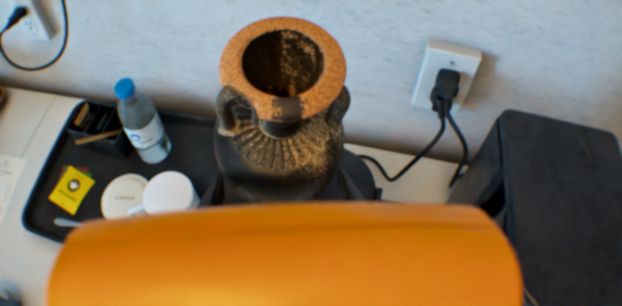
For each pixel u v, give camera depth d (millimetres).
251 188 220
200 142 697
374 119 670
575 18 410
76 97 800
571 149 379
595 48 434
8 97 770
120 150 654
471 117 612
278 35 180
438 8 463
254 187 218
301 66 189
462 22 471
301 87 191
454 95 506
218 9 537
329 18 516
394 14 488
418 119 645
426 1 459
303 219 51
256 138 216
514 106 567
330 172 228
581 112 535
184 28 578
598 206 342
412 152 723
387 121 667
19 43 671
